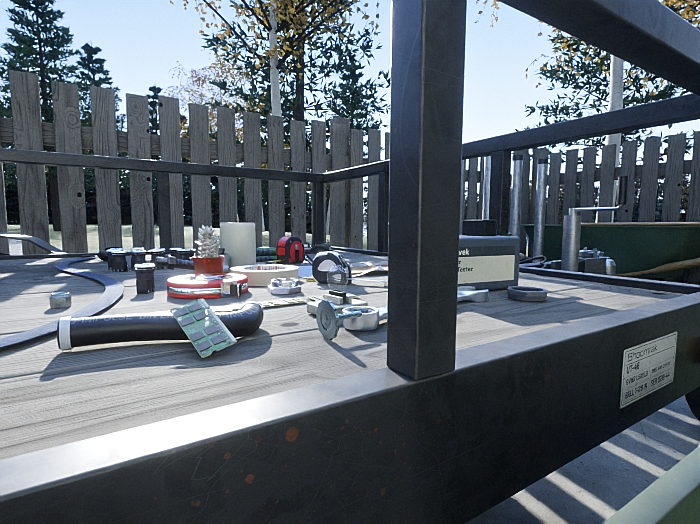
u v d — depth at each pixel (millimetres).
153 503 162
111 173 1670
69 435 198
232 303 508
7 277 731
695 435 1130
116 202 1689
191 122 1820
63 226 1598
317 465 203
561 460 335
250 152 1978
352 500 217
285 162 2101
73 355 312
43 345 337
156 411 224
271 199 2058
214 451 174
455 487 263
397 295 245
